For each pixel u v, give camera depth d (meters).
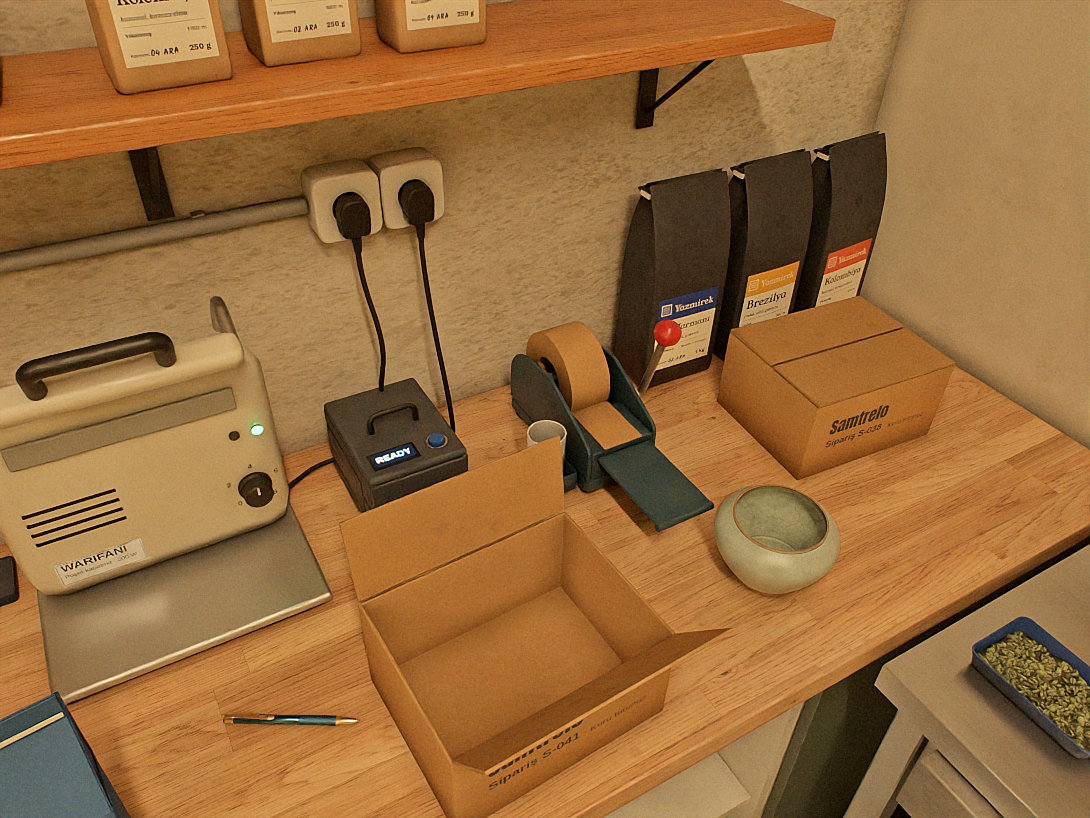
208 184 0.946
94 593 0.981
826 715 1.117
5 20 0.773
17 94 0.706
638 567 1.063
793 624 1.001
